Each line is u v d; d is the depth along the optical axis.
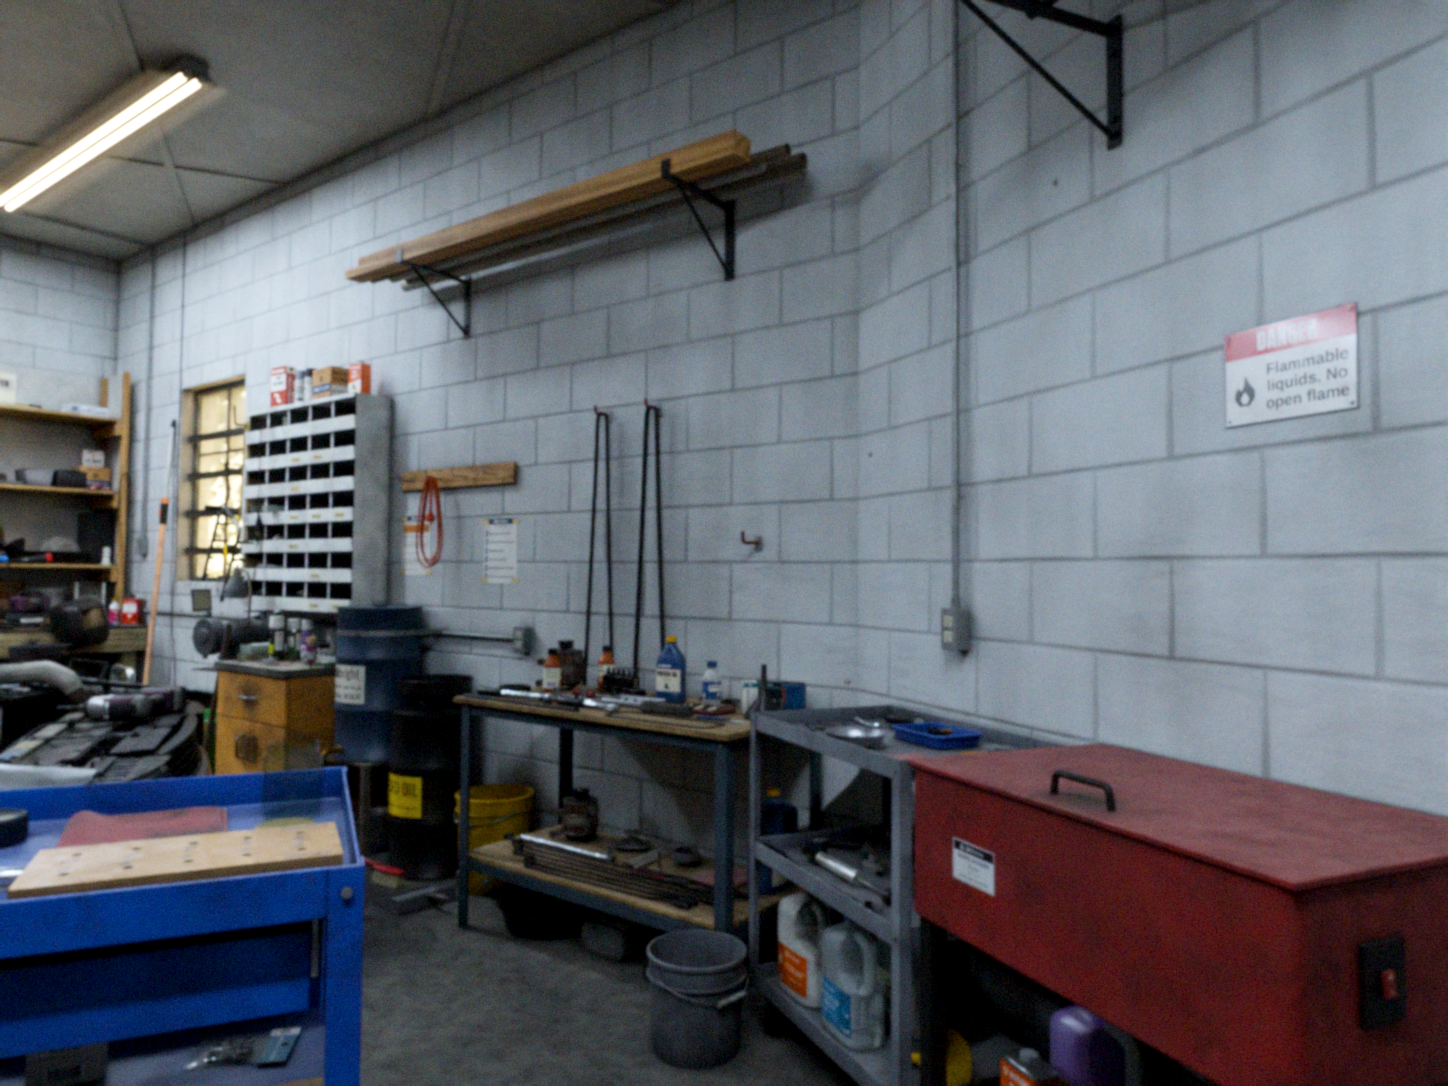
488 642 4.101
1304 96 1.685
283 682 4.143
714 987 2.370
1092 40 2.153
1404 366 1.520
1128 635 2.017
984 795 1.617
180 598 5.894
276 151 4.878
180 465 5.973
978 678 2.465
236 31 3.792
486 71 4.078
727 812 2.623
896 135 2.876
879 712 2.771
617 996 2.769
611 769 3.636
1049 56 2.282
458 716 3.862
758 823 2.609
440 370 4.377
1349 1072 1.133
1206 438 1.853
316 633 4.934
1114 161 2.084
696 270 3.471
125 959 0.787
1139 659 1.990
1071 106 2.208
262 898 0.814
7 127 4.638
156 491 6.157
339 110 4.436
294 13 3.665
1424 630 1.483
